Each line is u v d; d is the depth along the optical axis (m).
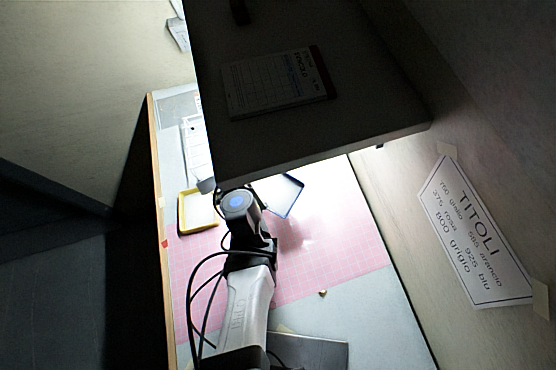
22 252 1.607
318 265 0.744
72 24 0.764
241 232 0.435
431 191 0.429
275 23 0.428
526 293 0.290
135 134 1.143
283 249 0.759
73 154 1.127
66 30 0.771
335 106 0.359
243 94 0.353
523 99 0.224
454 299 0.471
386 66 0.394
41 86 0.872
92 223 1.691
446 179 0.375
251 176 0.320
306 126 0.344
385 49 0.410
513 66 0.223
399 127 0.348
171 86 1.013
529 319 0.300
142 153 1.247
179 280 0.715
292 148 0.330
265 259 0.428
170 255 0.742
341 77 0.382
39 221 1.634
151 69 0.935
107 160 1.213
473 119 0.288
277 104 0.348
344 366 0.638
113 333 1.447
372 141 0.348
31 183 1.177
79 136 1.064
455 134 0.326
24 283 1.540
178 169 0.855
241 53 0.397
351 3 0.456
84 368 1.381
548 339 0.282
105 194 1.401
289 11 0.442
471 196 0.332
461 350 0.509
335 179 0.856
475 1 0.240
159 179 0.840
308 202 0.821
